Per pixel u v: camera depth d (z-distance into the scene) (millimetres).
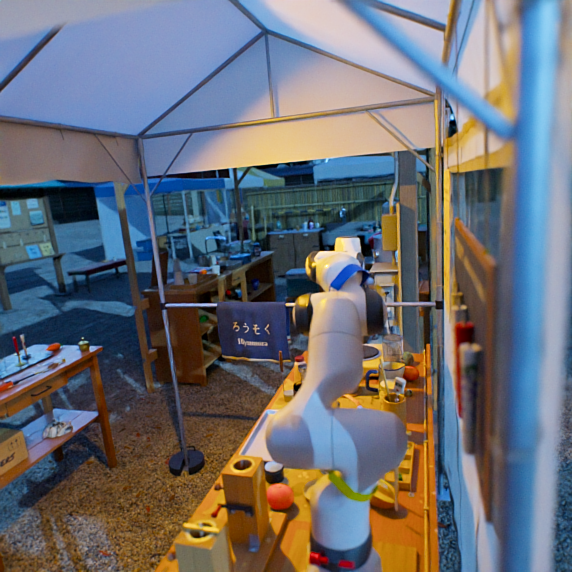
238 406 3509
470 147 1087
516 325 302
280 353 1720
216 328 4504
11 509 2490
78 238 21921
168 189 10905
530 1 253
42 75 1490
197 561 803
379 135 2030
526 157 276
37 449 2398
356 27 1330
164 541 2174
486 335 543
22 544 2224
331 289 1074
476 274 639
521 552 338
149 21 1530
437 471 2515
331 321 909
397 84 1957
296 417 812
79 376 4360
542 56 262
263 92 2124
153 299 3804
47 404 2829
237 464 1036
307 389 844
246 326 2385
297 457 793
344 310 926
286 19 1611
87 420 2675
